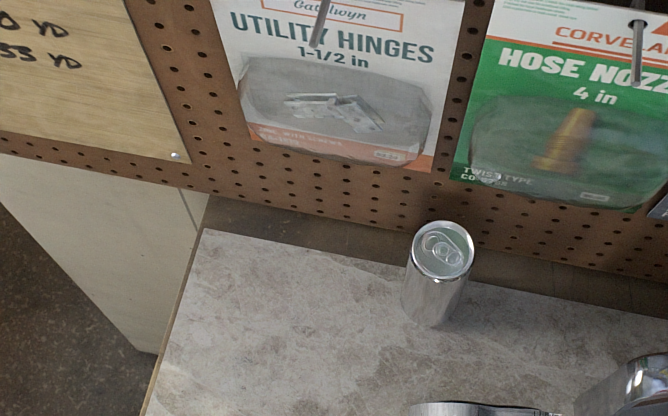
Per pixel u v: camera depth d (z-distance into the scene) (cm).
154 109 64.0
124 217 95.7
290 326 75.1
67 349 165.6
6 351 165.4
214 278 77.1
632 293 76.6
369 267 77.5
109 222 98.4
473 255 63.8
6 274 172.6
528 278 77.2
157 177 76.7
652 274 72.7
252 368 73.4
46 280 172.0
